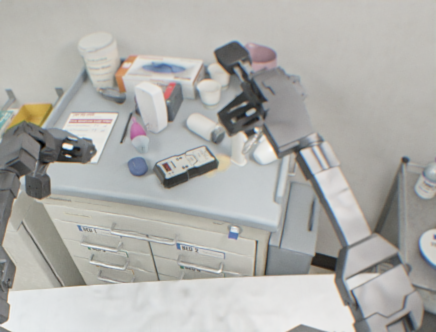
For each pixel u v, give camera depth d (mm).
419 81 983
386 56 962
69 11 1208
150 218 1154
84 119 1230
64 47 1369
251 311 983
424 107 1037
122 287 1083
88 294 1097
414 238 1031
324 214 1671
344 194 492
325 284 965
